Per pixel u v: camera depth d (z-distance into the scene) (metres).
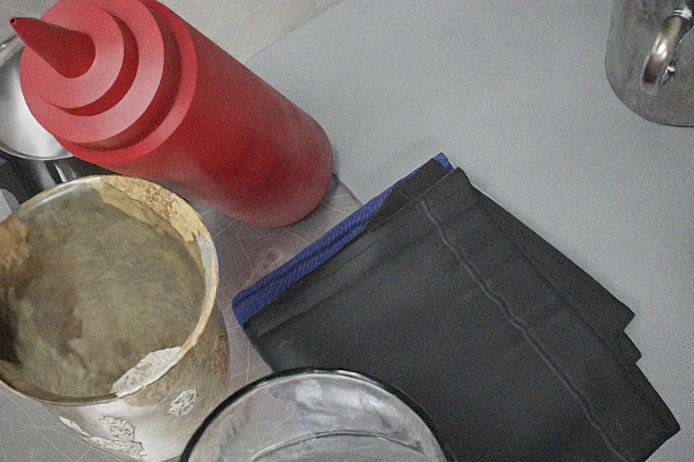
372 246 0.438
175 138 0.335
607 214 0.469
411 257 0.441
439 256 0.442
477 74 0.512
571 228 0.467
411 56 0.520
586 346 0.417
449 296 0.434
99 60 0.313
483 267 0.438
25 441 0.437
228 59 0.369
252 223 0.471
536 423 0.408
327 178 0.469
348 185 0.484
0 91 0.439
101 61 0.313
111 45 0.313
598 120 0.495
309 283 0.435
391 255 0.440
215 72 0.348
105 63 0.312
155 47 0.319
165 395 0.347
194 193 0.390
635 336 0.440
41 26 0.292
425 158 0.489
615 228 0.466
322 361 0.421
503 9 0.531
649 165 0.481
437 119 0.500
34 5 0.557
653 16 0.434
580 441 0.410
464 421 0.409
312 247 0.456
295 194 0.445
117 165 0.337
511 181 0.481
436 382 0.418
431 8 0.534
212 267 0.340
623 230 0.465
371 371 0.421
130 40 0.317
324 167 0.462
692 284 0.450
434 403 0.413
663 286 0.450
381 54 0.521
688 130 0.489
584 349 0.417
